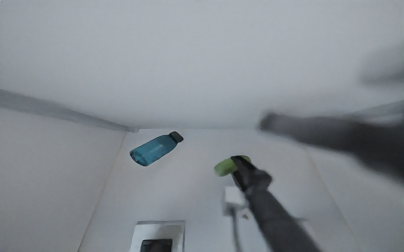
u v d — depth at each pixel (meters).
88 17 0.067
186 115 0.270
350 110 0.244
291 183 0.336
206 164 0.364
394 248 0.216
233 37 0.080
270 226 0.116
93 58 0.098
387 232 0.224
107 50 0.090
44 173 0.202
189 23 0.071
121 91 0.154
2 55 0.094
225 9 0.064
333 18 0.069
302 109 0.235
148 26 0.073
